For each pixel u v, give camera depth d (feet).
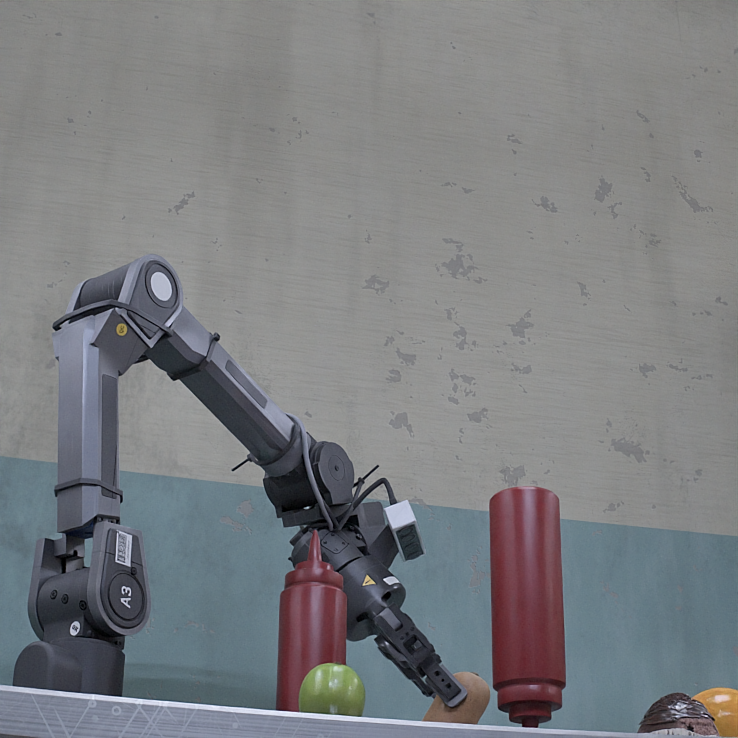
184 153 6.396
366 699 5.534
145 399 5.834
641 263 6.810
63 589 3.747
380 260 6.424
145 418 5.798
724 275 6.918
